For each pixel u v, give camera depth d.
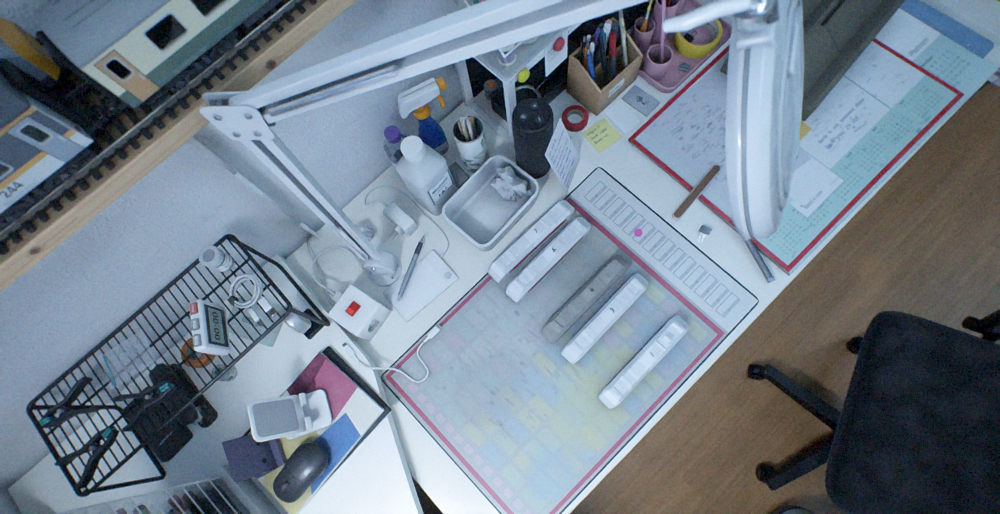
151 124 0.457
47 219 0.442
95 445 0.715
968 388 1.038
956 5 0.983
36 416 0.828
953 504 0.986
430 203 0.923
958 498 0.989
